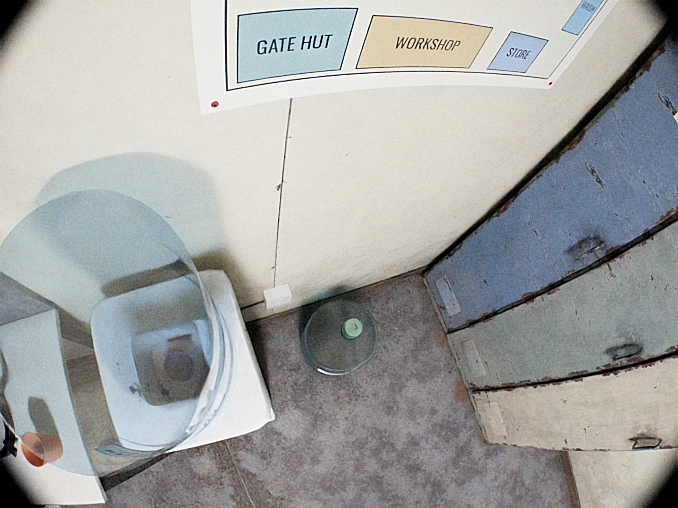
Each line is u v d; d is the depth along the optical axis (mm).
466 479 1430
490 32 388
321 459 1375
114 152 359
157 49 266
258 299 1204
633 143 588
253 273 945
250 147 470
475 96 532
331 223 826
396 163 667
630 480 1016
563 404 973
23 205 339
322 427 1434
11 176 287
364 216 859
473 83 493
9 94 202
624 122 593
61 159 319
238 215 631
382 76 424
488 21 367
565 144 879
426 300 1758
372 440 1447
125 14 214
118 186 417
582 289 851
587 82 575
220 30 278
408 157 660
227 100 370
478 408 1503
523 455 1518
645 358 657
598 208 744
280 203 653
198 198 531
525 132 721
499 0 332
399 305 1721
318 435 1416
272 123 441
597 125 673
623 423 714
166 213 529
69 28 191
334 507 1290
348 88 427
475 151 733
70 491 461
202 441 531
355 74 406
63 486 460
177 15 243
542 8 353
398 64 411
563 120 721
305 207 703
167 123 362
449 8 335
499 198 1140
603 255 758
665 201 541
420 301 1749
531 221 995
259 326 1554
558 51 454
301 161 550
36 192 336
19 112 228
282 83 379
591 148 714
